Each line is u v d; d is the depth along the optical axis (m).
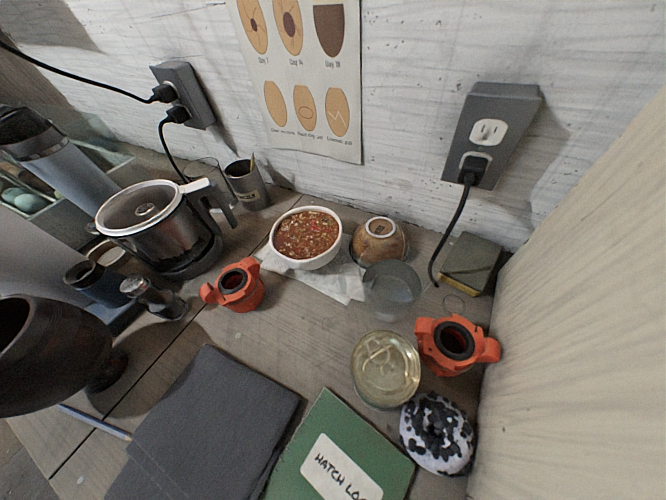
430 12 0.251
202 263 0.456
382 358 0.247
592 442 0.137
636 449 0.115
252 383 0.322
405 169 0.404
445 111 0.312
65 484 0.291
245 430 0.295
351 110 0.369
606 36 0.212
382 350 0.251
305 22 0.310
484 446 0.250
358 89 0.341
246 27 0.351
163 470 0.279
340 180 0.497
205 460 0.281
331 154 0.452
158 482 0.275
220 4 0.346
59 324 0.272
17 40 0.689
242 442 0.288
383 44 0.290
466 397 0.307
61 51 0.626
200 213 0.437
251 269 0.383
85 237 0.536
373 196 0.486
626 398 0.127
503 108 0.247
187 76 0.454
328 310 0.397
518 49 0.242
